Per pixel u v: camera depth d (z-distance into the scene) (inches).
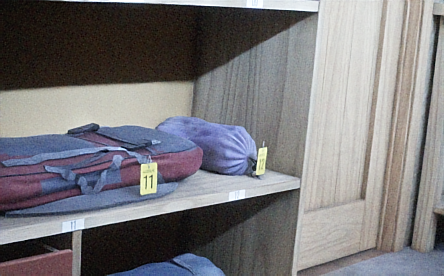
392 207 116.60
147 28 75.91
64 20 68.86
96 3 70.96
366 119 111.76
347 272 107.76
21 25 65.78
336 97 105.69
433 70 116.23
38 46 67.49
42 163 57.77
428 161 116.71
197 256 78.01
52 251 57.08
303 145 74.11
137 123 77.52
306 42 72.71
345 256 114.44
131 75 75.73
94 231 76.32
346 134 109.01
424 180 117.44
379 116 112.36
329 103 104.85
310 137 74.19
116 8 72.72
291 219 75.83
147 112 78.16
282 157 75.74
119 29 73.51
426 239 118.21
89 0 53.62
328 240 109.49
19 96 67.16
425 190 117.50
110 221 59.12
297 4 69.32
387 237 117.62
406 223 119.39
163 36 77.58
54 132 70.64
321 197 107.80
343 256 112.99
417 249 119.29
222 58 79.06
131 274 71.26
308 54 72.71
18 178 54.73
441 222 127.53
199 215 83.14
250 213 78.87
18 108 67.34
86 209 58.18
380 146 114.09
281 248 76.93
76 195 59.28
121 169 62.52
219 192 67.21
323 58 102.03
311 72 72.72
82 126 69.05
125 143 66.73
